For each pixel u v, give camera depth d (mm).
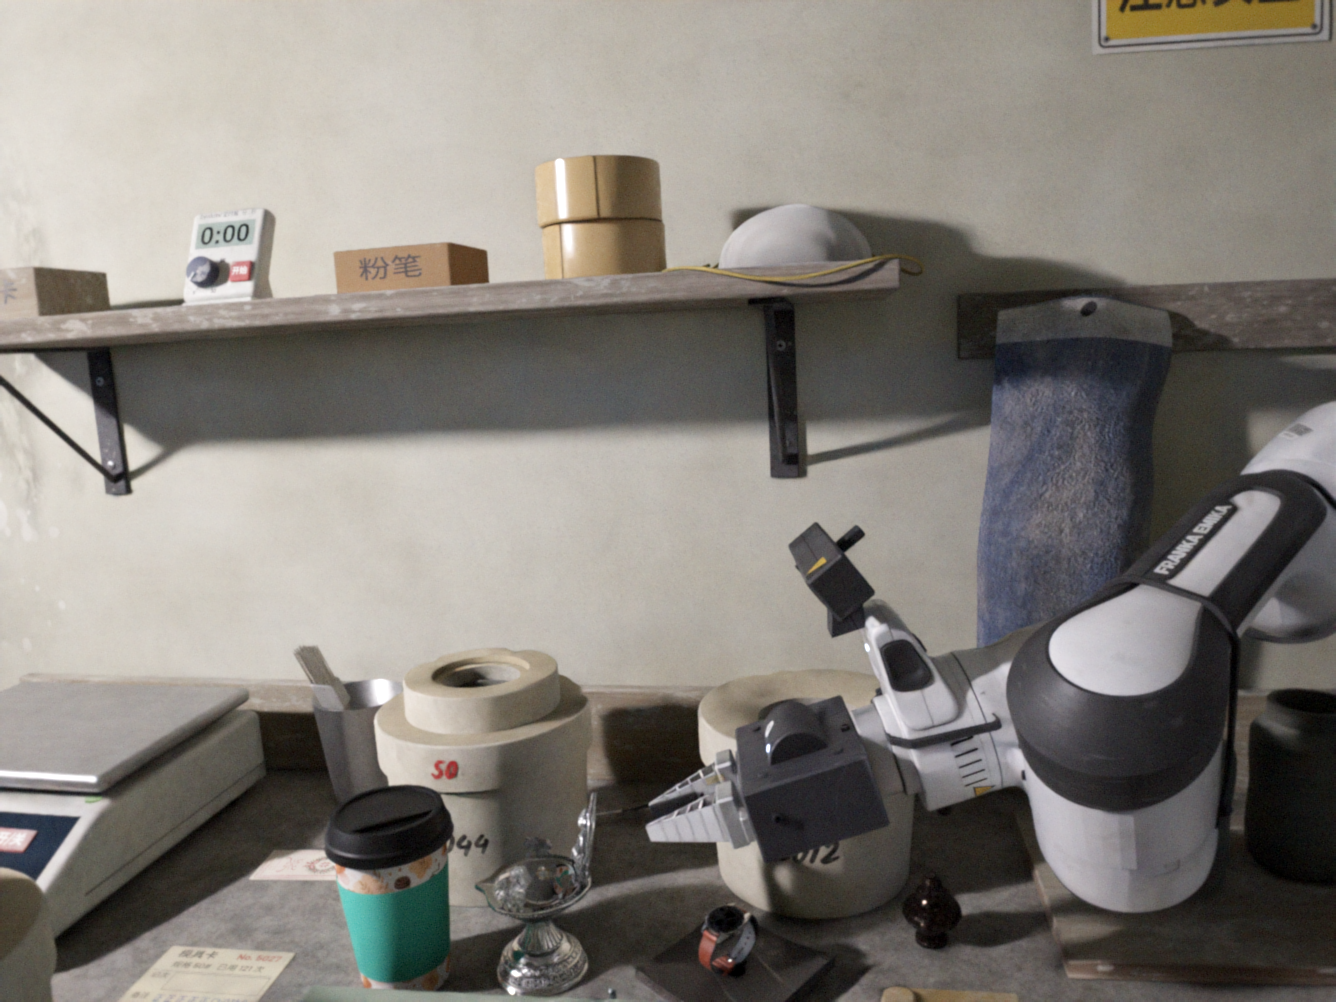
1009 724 557
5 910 536
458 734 773
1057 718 446
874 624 569
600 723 1000
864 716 593
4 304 876
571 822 815
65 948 744
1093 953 661
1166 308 852
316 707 952
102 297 955
